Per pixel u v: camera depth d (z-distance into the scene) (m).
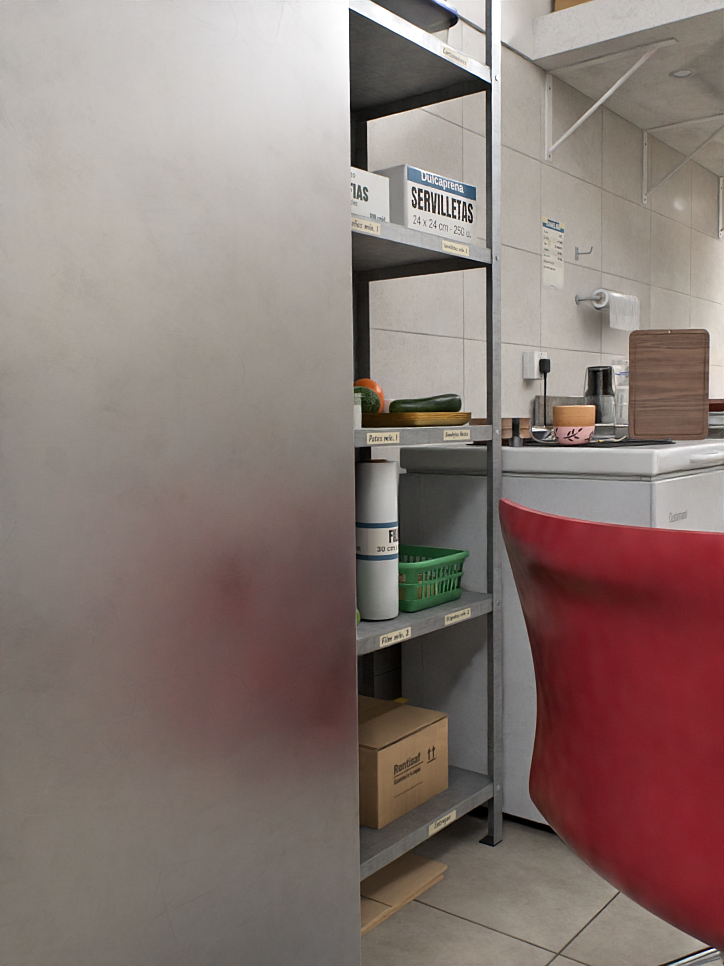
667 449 1.897
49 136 0.699
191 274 0.813
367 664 2.225
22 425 0.690
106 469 0.750
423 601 1.832
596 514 1.908
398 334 2.327
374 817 1.773
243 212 0.859
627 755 0.892
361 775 1.785
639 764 0.880
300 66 0.913
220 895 0.865
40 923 0.716
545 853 1.967
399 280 2.322
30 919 0.709
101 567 0.749
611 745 0.911
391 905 1.735
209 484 0.837
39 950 0.716
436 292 2.453
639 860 0.886
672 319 3.809
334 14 0.950
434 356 2.456
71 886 0.737
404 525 2.208
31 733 0.704
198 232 0.817
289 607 0.927
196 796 0.838
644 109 3.262
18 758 0.696
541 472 1.983
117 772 0.768
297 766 0.944
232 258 0.850
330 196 0.954
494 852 1.974
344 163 0.970
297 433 0.927
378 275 2.128
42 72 0.693
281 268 0.901
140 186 0.766
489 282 1.956
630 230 3.442
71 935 0.738
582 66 2.834
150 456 0.784
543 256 2.910
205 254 0.824
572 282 3.080
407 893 1.778
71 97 0.713
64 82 0.708
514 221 2.764
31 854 0.708
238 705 0.876
